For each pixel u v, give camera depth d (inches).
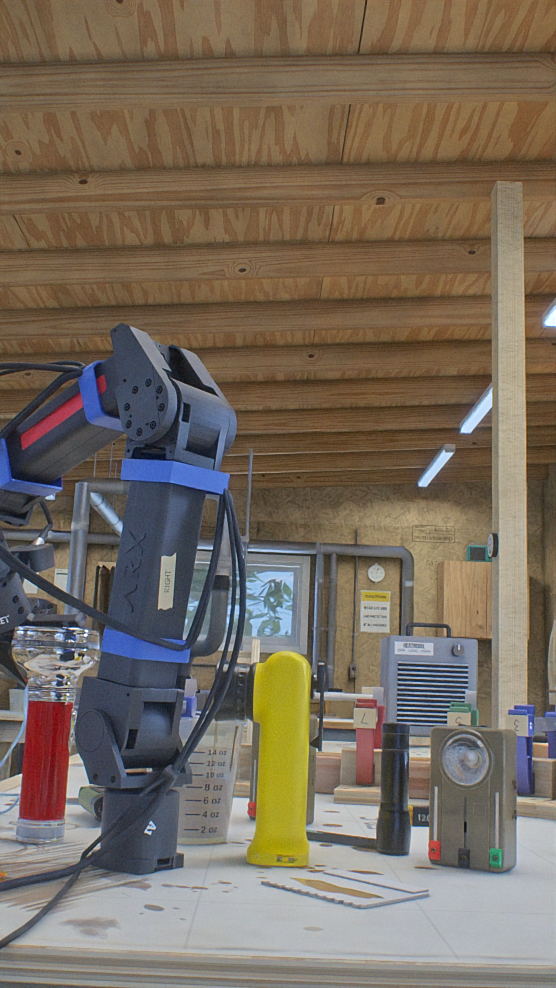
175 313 179.08
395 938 22.49
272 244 156.40
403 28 105.46
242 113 120.32
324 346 203.75
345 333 197.93
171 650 30.98
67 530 321.66
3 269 154.54
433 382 227.89
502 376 122.69
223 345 202.01
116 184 131.83
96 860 29.65
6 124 120.29
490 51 109.89
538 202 145.95
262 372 203.16
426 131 125.87
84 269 154.83
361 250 156.54
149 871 28.96
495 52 110.10
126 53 107.80
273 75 108.85
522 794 50.27
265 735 32.32
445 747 33.12
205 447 32.29
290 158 131.20
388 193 132.45
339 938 22.29
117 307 179.07
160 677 30.98
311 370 203.14
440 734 33.47
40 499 38.01
